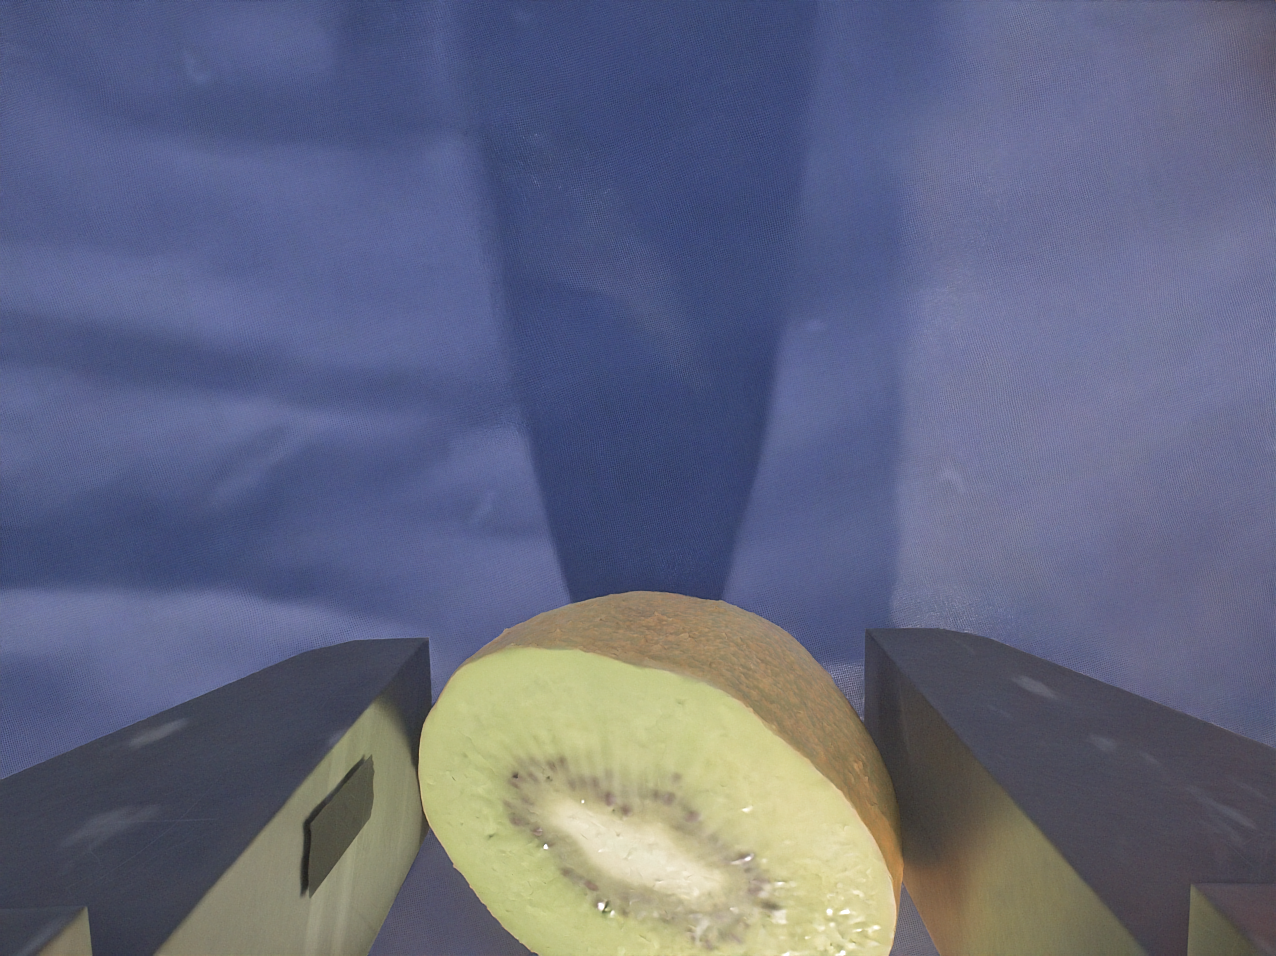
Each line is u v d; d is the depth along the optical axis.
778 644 0.103
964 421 0.135
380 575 0.133
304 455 0.131
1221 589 0.138
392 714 0.101
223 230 0.129
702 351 0.133
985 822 0.076
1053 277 0.134
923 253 0.133
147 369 0.130
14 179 0.128
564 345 0.132
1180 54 0.133
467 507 0.133
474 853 0.113
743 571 0.135
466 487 0.133
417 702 0.112
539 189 0.131
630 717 0.095
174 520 0.131
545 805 0.104
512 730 0.102
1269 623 0.138
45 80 0.128
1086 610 0.137
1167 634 0.138
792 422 0.134
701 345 0.133
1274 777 0.073
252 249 0.130
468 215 0.131
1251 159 0.134
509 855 0.110
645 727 0.095
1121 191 0.134
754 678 0.093
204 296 0.130
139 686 0.132
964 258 0.134
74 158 0.128
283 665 0.108
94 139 0.128
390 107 0.129
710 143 0.131
